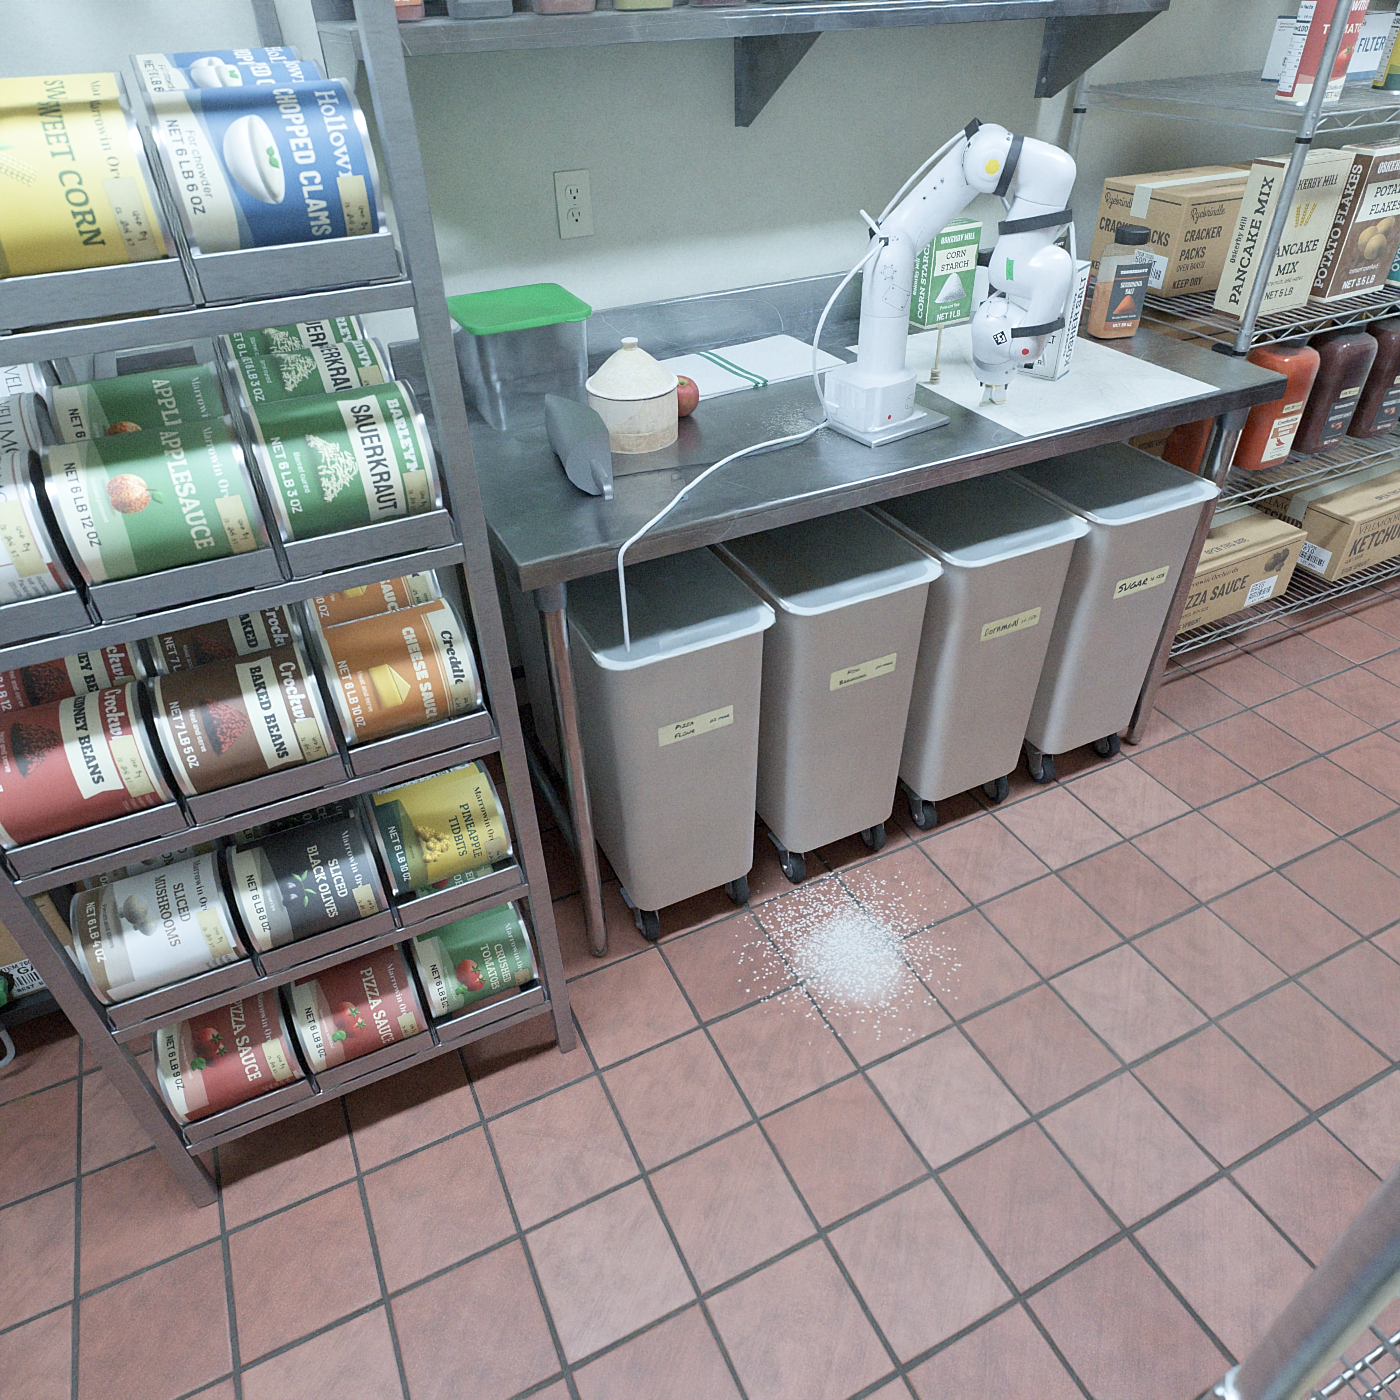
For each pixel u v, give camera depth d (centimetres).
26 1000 173.4
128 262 87.0
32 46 142.1
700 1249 149.5
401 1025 153.4
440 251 180.6
